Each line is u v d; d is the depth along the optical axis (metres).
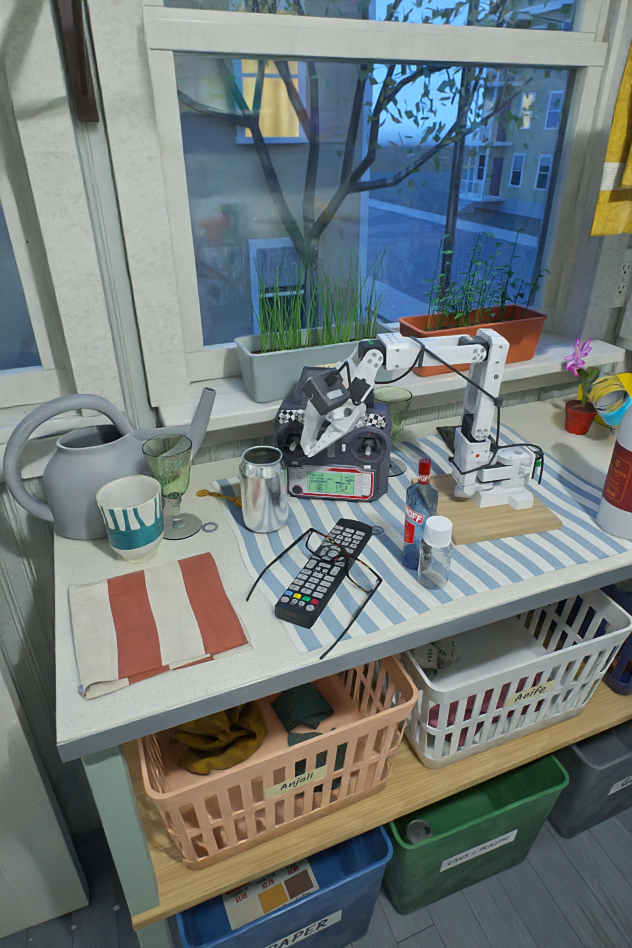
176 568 0.774
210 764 0.956
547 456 1.042
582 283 1.177
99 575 0.769
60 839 1.101
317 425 0.789
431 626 0.695
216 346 1.021
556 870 1.292
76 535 0.825
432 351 0.739
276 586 0.748
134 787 0.948
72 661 0.646
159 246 0.827
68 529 0.822
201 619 0.695
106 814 0.681
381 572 0.773
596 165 1.097
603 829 1.367
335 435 0.774
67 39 0.685
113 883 1.270
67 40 0.685
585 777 1.202
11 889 1.120
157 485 0.779
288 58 0.878
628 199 0.746
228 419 0.913
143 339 0.878
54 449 0.907
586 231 1.145
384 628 0.687
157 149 0.772
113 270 0.832
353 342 0.945
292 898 1.240
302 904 0.981
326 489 0.906
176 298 0.868
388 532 0.848
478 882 1.271
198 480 0.975
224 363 1.025
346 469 0.883
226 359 1.023
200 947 0.914
